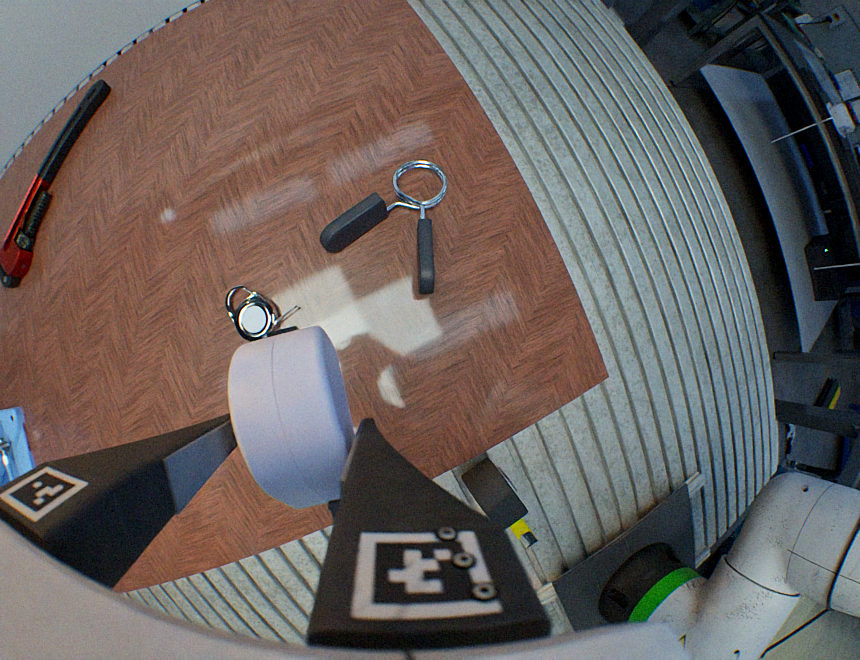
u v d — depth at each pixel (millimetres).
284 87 331
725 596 229
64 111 255
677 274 427
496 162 376
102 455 57
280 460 95
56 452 288
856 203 667
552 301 392
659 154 426
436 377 374
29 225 244
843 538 125
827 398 1652
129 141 296
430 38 357
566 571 429
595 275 403
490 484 324
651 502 435
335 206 350
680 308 430
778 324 1571
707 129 1435
